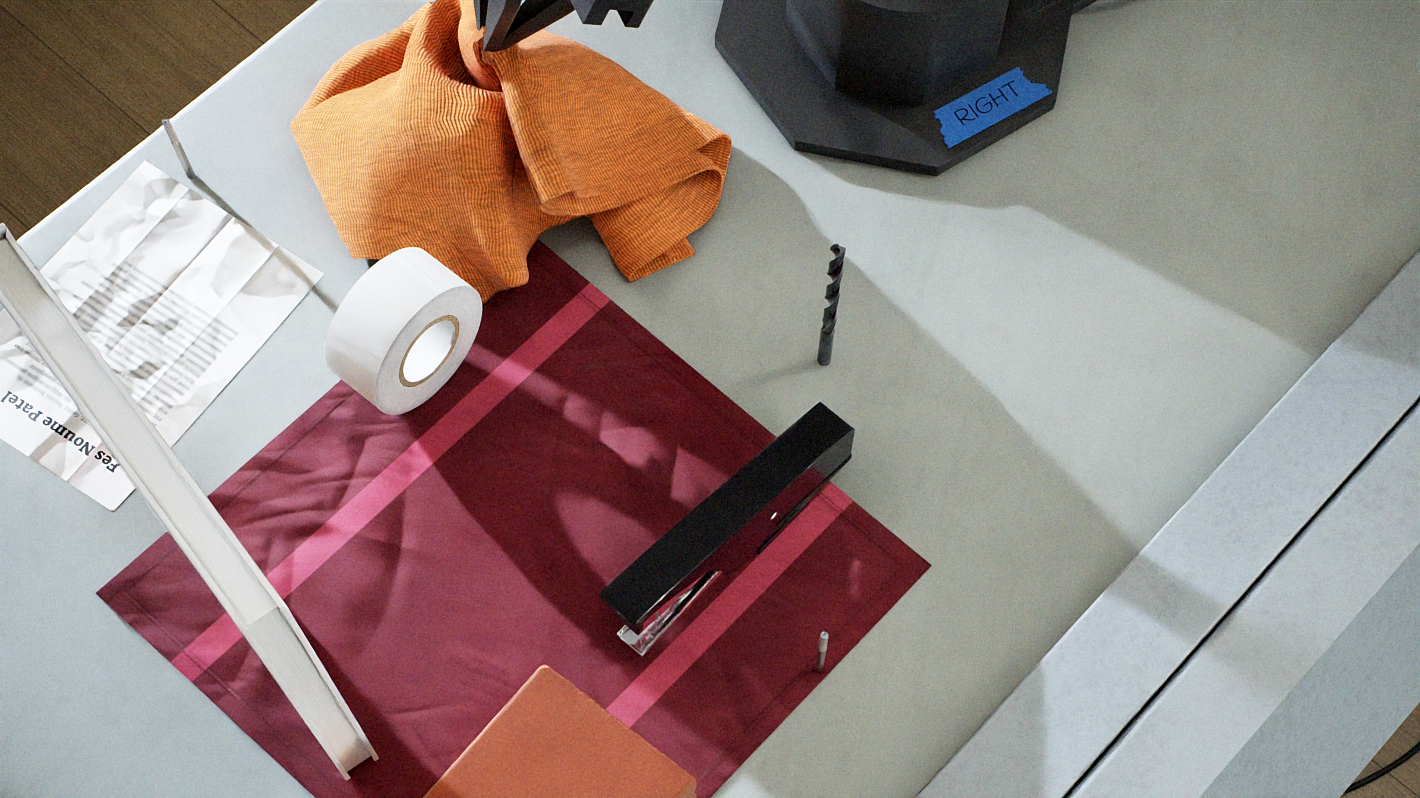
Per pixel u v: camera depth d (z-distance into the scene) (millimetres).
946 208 1045
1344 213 1051
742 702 938
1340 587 947
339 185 1004
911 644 953
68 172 2251
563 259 1026
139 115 2282
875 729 936
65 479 969
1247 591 951
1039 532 977
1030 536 976
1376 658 975
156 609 945
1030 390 1006
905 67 1029
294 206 1031
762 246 1033
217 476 973
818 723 936
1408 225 1049
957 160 1051
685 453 986
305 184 1037
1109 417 1002
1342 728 980
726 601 957
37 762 916
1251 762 928
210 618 944
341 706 834
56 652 936
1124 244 1040
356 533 963
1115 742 918
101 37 2319
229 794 914
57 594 947
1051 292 1028
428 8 1010
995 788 907
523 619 950
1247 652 933
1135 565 953
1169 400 1007
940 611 960
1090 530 978
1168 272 1035
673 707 936
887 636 954
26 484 968
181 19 2333
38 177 2247
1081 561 972
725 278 1025
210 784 915
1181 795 906
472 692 935
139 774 916
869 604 959
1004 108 1058
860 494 982
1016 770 910
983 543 974
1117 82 1078
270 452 978
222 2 2344
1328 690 953
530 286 1018
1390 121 1073
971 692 944
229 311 1007
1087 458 993
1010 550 973
